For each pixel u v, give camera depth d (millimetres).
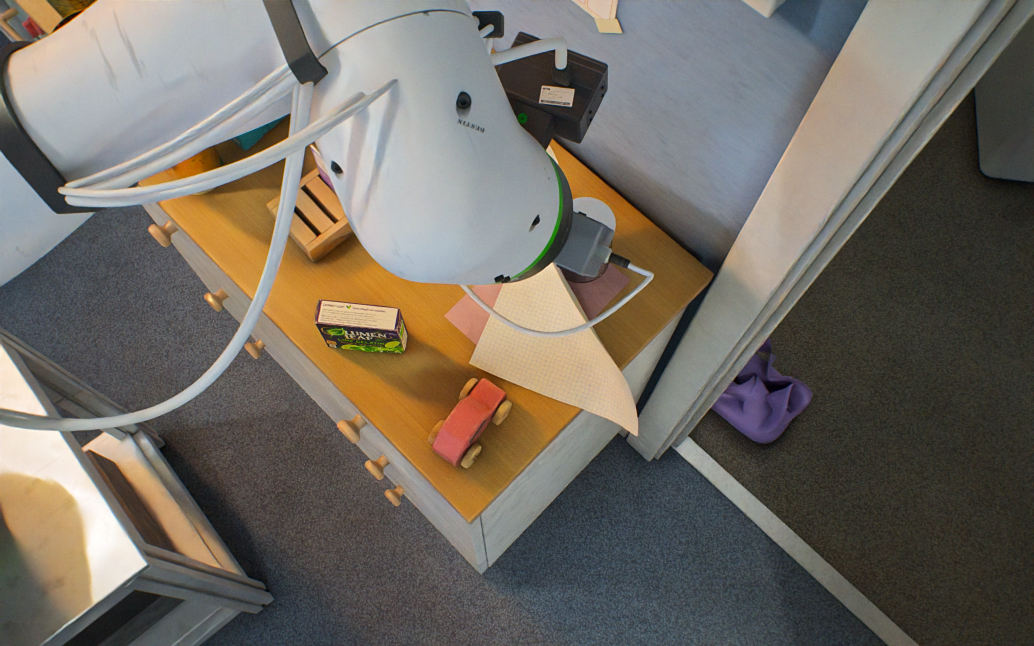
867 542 1632
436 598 1587
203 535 1484
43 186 472
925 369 1760
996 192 1913
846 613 1585
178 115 458
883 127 638
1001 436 1710
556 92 551
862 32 594
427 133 403
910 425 1717
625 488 1665
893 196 1908
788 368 1758
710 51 746
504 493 1006
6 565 1005
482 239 411
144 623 1381
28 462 1049
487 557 1383
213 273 1229
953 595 1599
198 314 1790
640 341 942
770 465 1684
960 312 1807
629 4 783
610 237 650
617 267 975
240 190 1007
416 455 893
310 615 1575
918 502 1661
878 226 1880
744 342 1072
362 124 408
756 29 688
